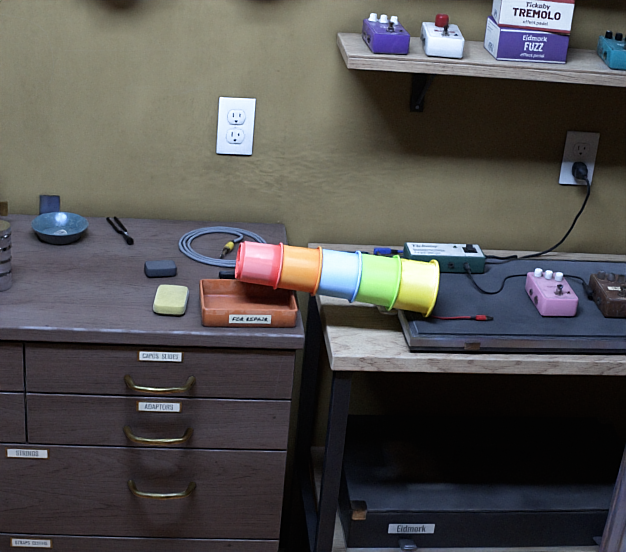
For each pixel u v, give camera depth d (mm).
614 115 2466
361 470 2459
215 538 2260
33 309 2079
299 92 2385
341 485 2480
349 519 2362
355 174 2471
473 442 2508
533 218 2550
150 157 2414
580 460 2551
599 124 2472
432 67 2200
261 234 2438
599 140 2487
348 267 2113
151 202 2455
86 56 2313
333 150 2444
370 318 2241
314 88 2384
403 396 2709
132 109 2368
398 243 2546
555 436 2629
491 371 2153
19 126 2360
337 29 2337
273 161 2442
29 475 2159
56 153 2391
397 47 2209
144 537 2243
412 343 2123
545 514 2390
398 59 2188
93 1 2268
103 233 2381
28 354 2053
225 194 2463
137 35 2305
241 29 2320
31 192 2421
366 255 2141
